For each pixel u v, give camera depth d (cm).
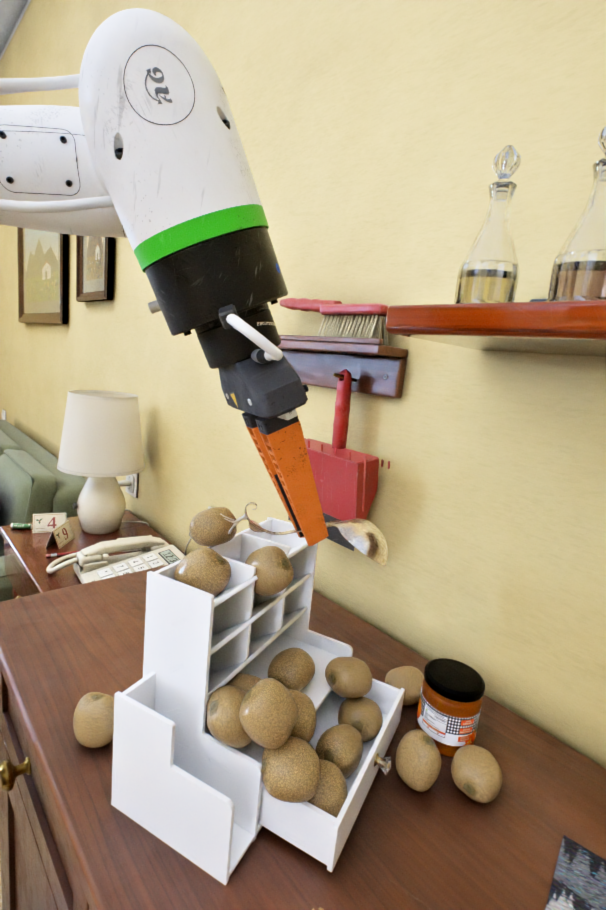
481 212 61.0
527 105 56.1
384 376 71.7
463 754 47.3
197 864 38.0
